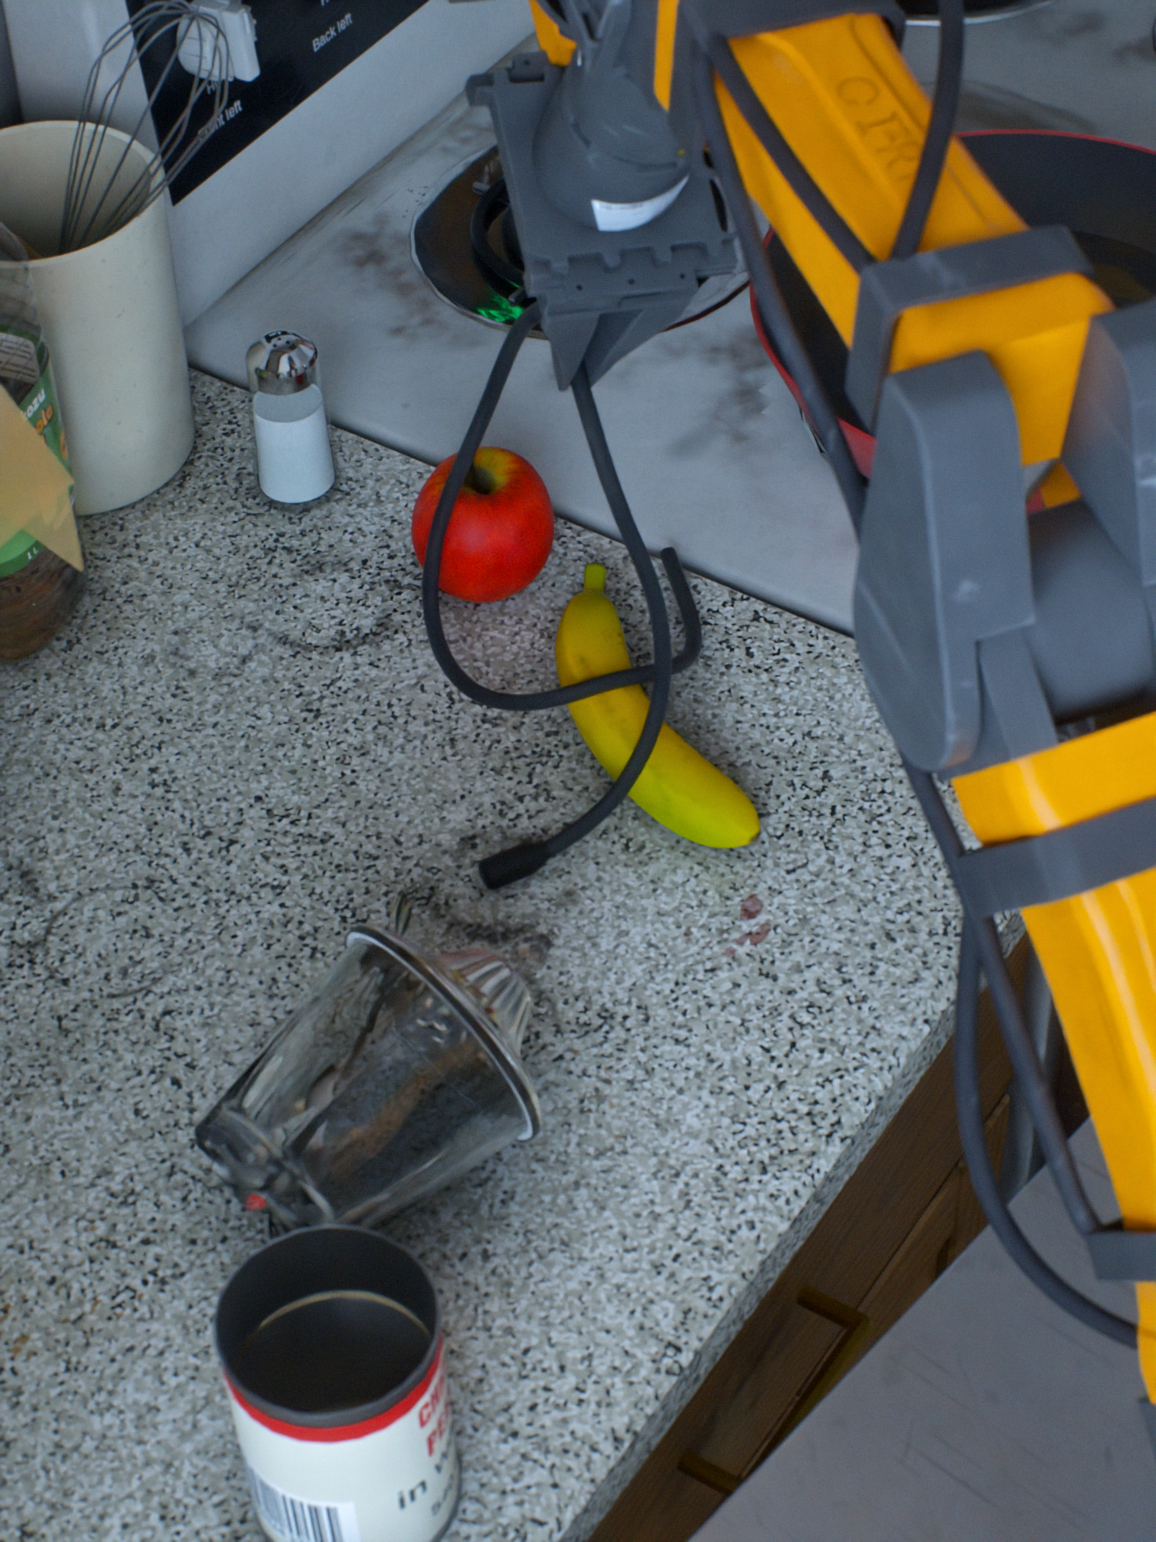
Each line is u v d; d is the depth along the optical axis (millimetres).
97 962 1221
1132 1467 991
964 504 800
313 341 1510
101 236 1422
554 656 1336
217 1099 1169
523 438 1450
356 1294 1017
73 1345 1091
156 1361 1085
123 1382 1079
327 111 1557
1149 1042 832
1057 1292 898
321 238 1571
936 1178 1384
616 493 1179
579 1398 1069
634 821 1265
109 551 1397
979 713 832
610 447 1443
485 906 1234
